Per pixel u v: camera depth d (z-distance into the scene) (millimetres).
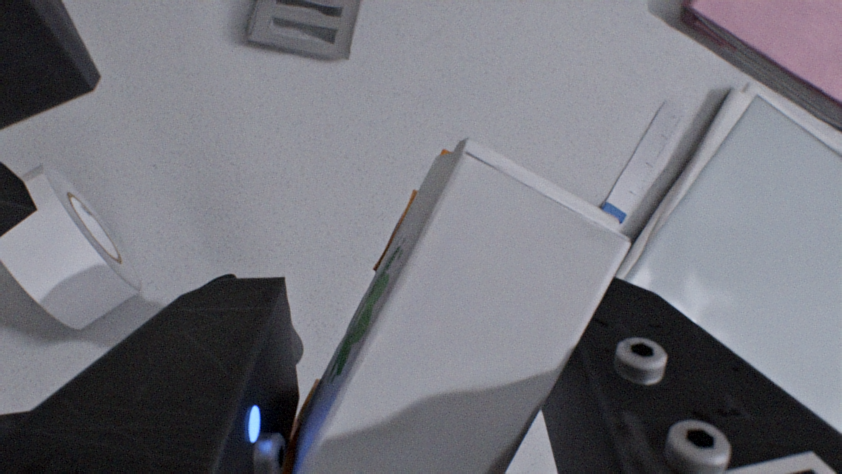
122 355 81
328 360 360
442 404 79
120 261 335
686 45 444
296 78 408
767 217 399
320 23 407
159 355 81
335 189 390
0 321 350
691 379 76
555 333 79
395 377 78
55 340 350
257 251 374
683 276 383
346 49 403
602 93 426
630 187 407
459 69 421
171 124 392
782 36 428
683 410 71
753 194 403
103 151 383
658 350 76
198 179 383
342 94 408
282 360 96
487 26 433
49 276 288
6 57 63
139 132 388
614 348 81
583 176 408
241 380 76
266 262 373
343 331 366
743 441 67
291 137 397
